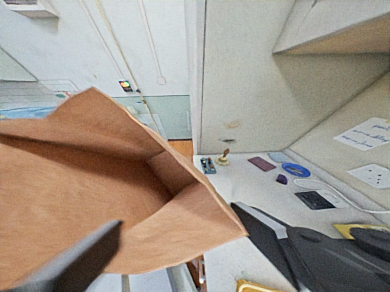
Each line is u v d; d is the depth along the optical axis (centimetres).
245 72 26.6
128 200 18.4
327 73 27.7
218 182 43.9
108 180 19.2
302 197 35.5
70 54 97.0
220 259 24.7
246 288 20.9
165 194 31.7
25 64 101.5
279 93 31.7
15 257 7.3
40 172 12.9
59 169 14.7
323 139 42.9
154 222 8.6
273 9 18.5
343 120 36.9
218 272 23.0
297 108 36.7
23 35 86.0
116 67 106.1
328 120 40.8
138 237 6.7
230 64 25.0
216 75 26.8
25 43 89.8
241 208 5.9
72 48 93.7
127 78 115.7
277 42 21.7
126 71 110.2
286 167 50.1
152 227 7.6
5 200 8.9
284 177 43.6
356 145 34.4
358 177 34.1
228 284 21.6
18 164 11.7
